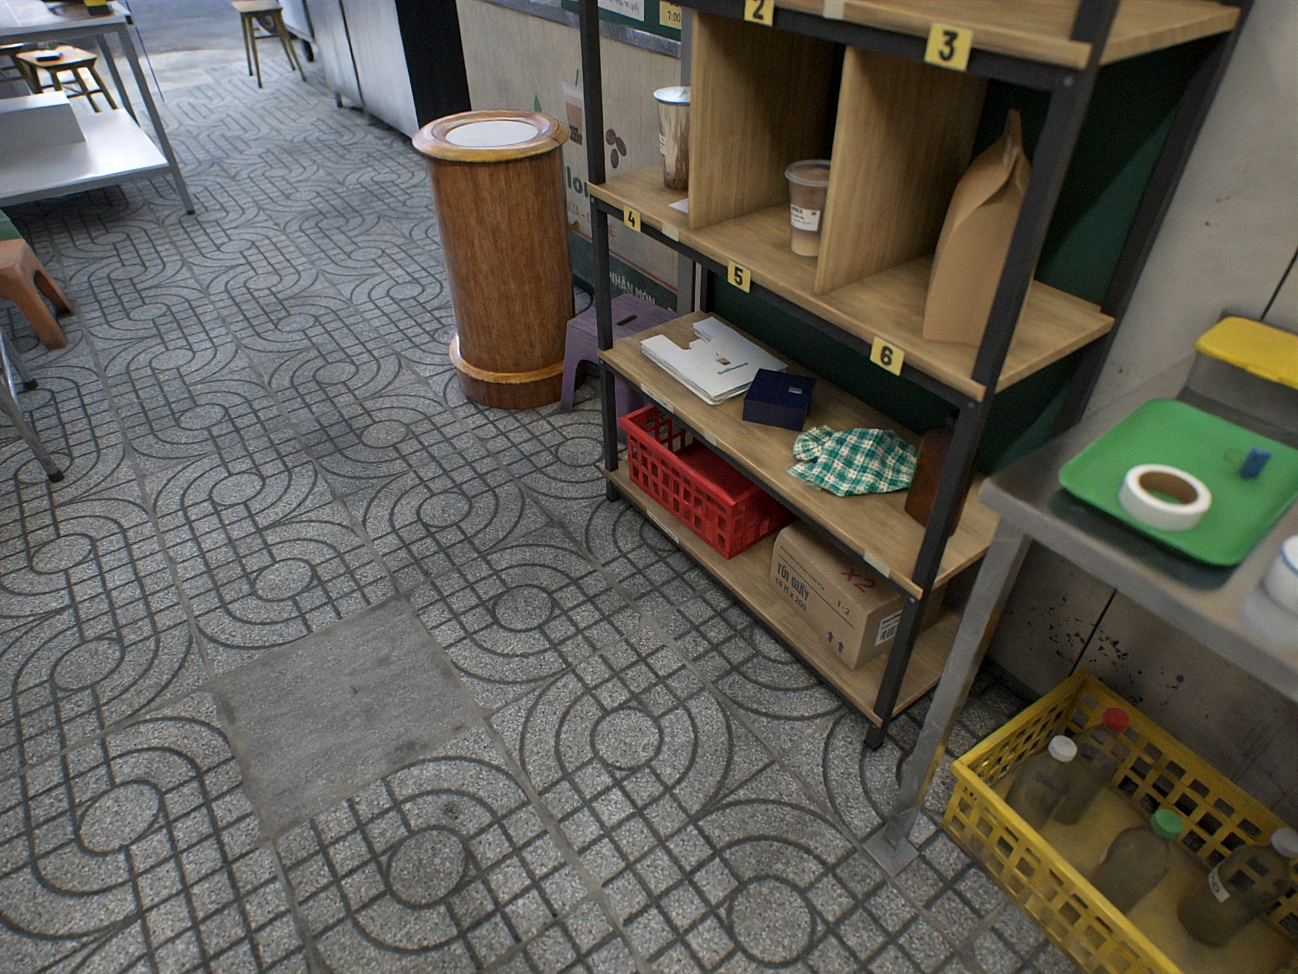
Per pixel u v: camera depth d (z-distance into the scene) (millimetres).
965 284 996
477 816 1385
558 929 1244
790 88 1300
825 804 1396
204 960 1214
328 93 5051
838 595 1446
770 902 1272
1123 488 790
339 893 1288
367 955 1218
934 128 1106
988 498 832
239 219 3469
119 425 2293
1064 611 1405
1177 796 1295
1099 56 740
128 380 2477
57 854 1341
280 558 1874
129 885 1301
